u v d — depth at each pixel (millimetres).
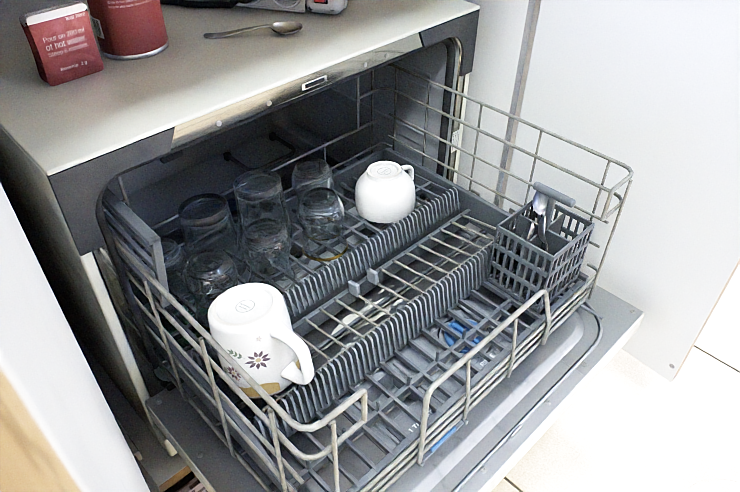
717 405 978
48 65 573
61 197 491
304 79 620
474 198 864
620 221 797
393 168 838
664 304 797
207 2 748
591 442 927
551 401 686
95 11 604
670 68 658
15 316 105
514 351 655
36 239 713
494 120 897
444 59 820
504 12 798
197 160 1097
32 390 82
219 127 573
